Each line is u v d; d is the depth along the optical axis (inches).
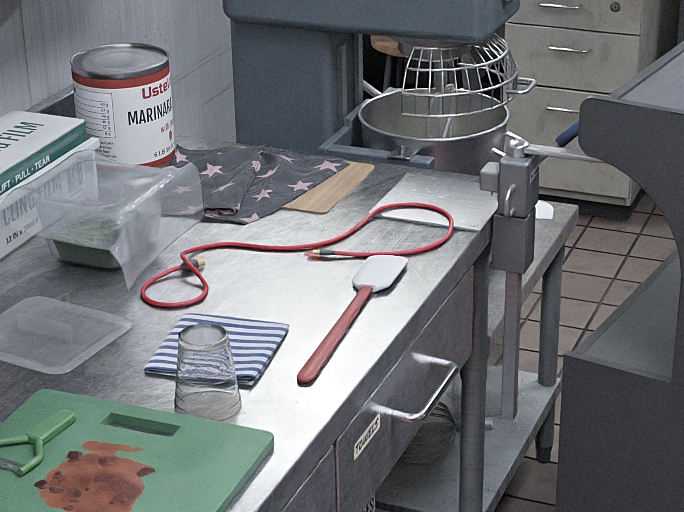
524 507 123.49
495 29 102.39
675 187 78.53
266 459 65.00
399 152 104.16
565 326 152.16
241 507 61.77
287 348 73.98
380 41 177.99
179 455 64.49
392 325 75.98
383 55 194.63
